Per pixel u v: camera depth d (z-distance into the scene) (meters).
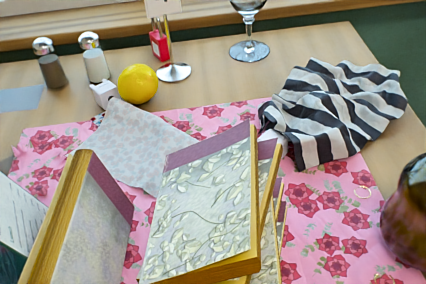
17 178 0.609
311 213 0.529
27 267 0.387
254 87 0.724
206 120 0.670
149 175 0.581
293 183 0.564
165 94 0.728
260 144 0.467
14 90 0.770
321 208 0.533
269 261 0.385
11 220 0.405
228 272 0.346
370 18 0.954
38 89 0.766
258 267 0.340
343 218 0.520
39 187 0.593
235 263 0.338
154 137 0.636
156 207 0.432
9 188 0.441
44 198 0.578
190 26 0.857
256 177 0.401
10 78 0.799
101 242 0.457
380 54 1.019
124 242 0.504
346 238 0.499
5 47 0.844
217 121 0.666
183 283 0.359
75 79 0.781
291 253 0.490
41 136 0.671
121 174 0.598
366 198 0.537
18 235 0.400
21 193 0.459
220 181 0.409
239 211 0.363
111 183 0.506
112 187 0.506
